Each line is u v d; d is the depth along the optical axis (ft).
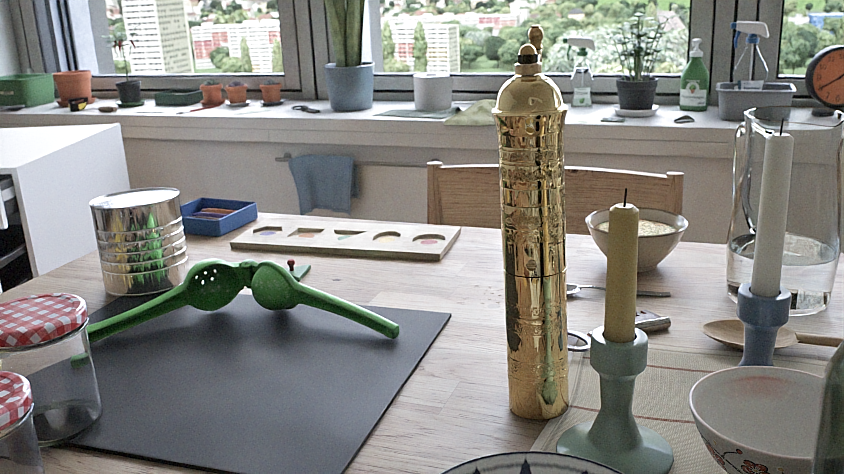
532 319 2.028
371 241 3.507
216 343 2.629
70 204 7.026
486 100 8.098
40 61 10.411
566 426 2.078
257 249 3.562
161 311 2.770
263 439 2.066
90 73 9.721
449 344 2.578
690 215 7.080
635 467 1.831
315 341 2.612
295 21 8.986
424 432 2.090
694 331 2.585
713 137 6.740
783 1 7.232
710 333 2.481
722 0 7.383
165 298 2.750
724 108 6.919
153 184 9.061
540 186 1.923
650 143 6.939
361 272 3.236
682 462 1.902
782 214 1.942
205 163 8.718
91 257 3.563
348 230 3.678
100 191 7.583
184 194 8.952
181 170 8.861
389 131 7.765
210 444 2.053
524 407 2.115
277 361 2.487
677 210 3.872
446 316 2.757
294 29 8.997
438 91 8.082
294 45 9.060
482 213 4.319
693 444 1.972
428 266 3.268
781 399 1.878
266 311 2.865
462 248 3.461
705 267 3.120
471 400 2.236
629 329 1.795
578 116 7.452
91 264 3.472
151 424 2.157
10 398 1.652
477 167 4.241
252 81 9.397
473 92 8.584
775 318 1.995
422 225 3.799
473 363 2.446
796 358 2.366
